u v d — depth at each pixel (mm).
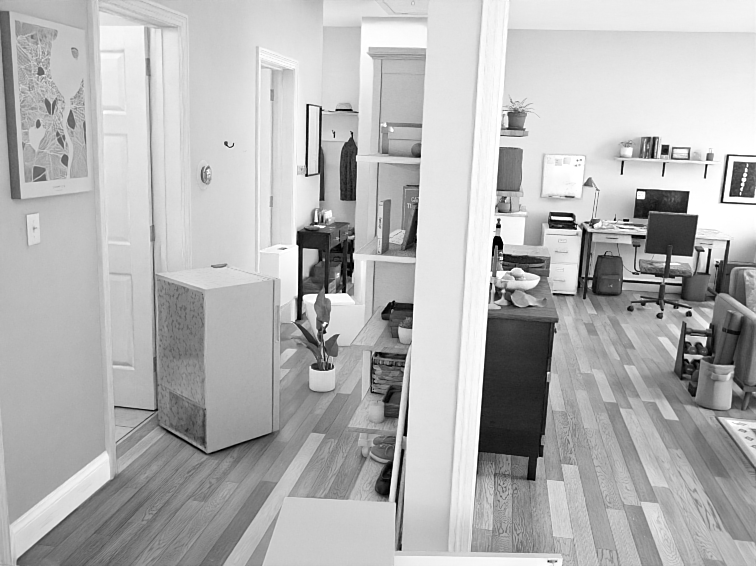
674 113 7683
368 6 6751
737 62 7485
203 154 4157
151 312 4028
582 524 3111
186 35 3787
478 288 2122
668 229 6690
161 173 3891
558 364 5321
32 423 2770
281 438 3860
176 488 3285
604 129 7835
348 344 5578
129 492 3233
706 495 3412
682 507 3290
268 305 3731
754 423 4307
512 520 3121
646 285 8062
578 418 4299
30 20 2530
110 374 3283
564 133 7914
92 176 3053
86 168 2934
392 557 1699
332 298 5565
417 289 2170
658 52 7595
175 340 3700
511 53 7848
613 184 7929
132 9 3252
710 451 3905
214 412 3600
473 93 2033
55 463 2937
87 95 2904
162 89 3799
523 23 7393
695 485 3508
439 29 2015
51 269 2818
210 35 4134
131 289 4028
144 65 3759
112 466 3341
